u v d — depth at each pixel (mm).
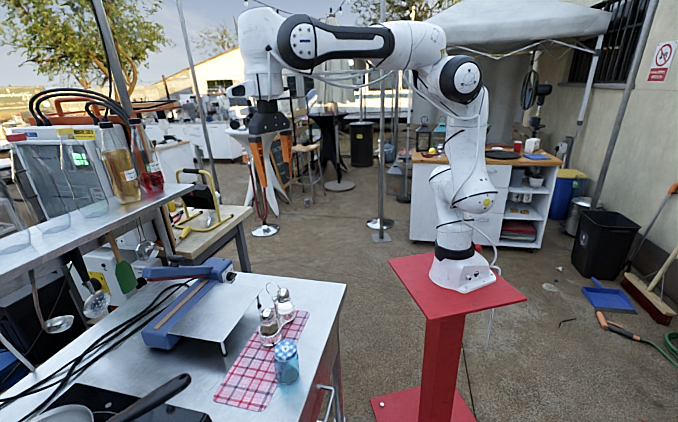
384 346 1878
